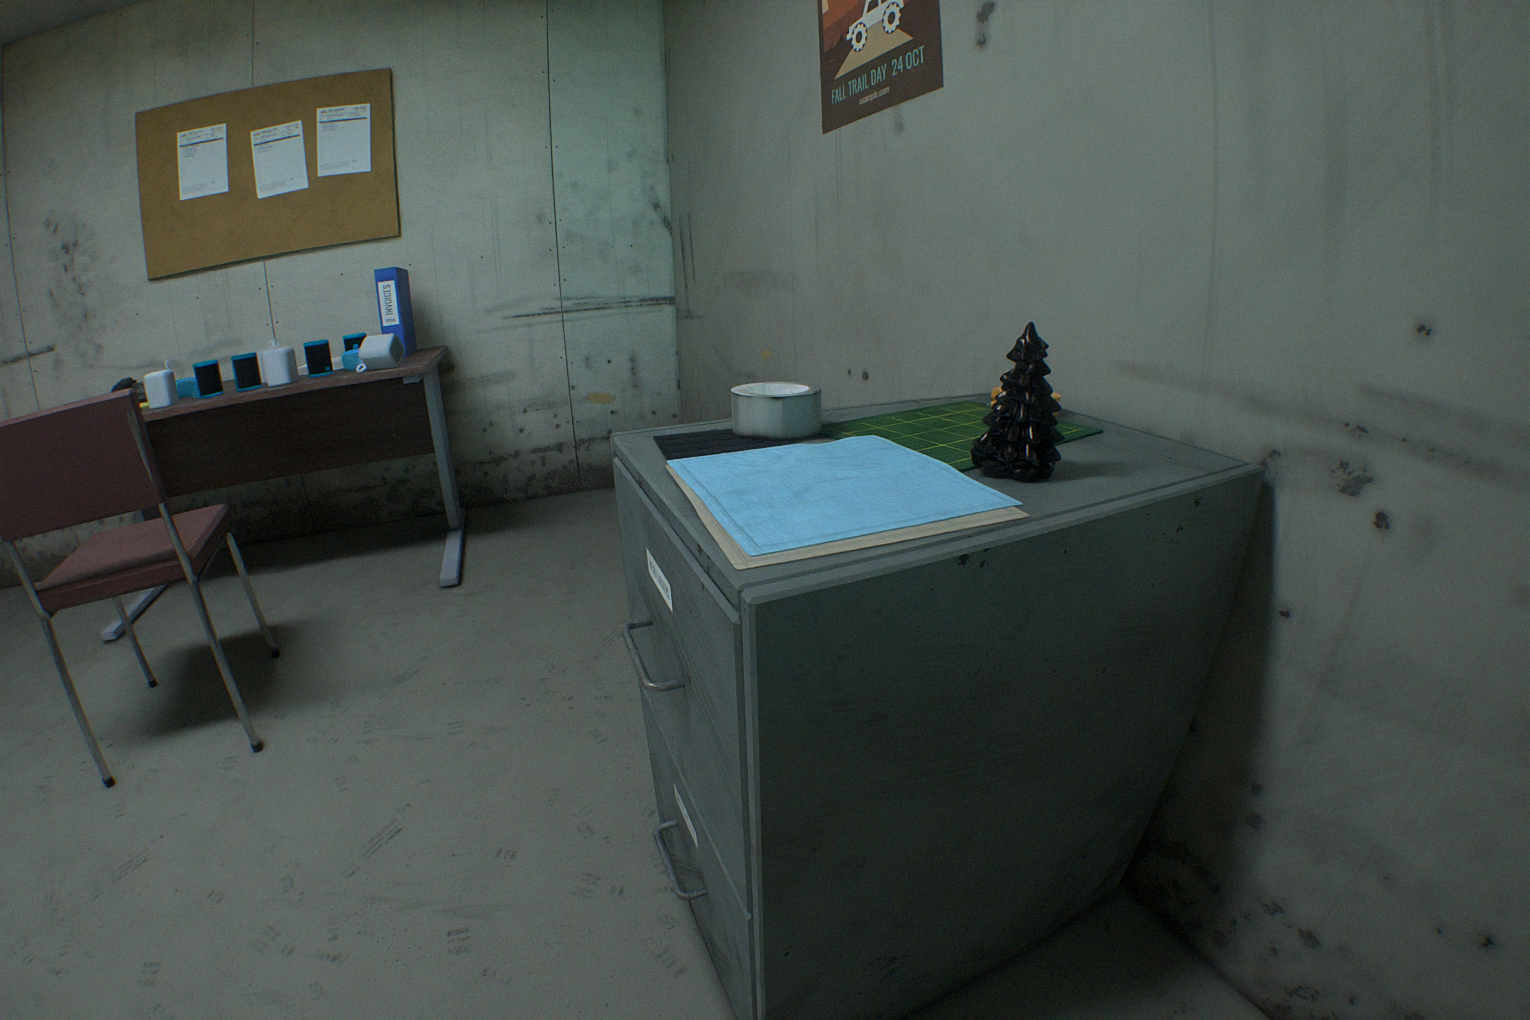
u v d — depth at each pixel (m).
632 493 0.651
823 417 0.795
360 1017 0.628
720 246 2.064
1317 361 0.494
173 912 0.710
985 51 0.822
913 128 1.034
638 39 2.244
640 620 0.658
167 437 1.867
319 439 2.119
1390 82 0.338
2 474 0.731
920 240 1.094
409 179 2.120
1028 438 0.516
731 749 0.439
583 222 2.434
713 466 0.585
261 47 1.703
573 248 2.455
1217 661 0.656
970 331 1.020
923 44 0.944
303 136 1.878
